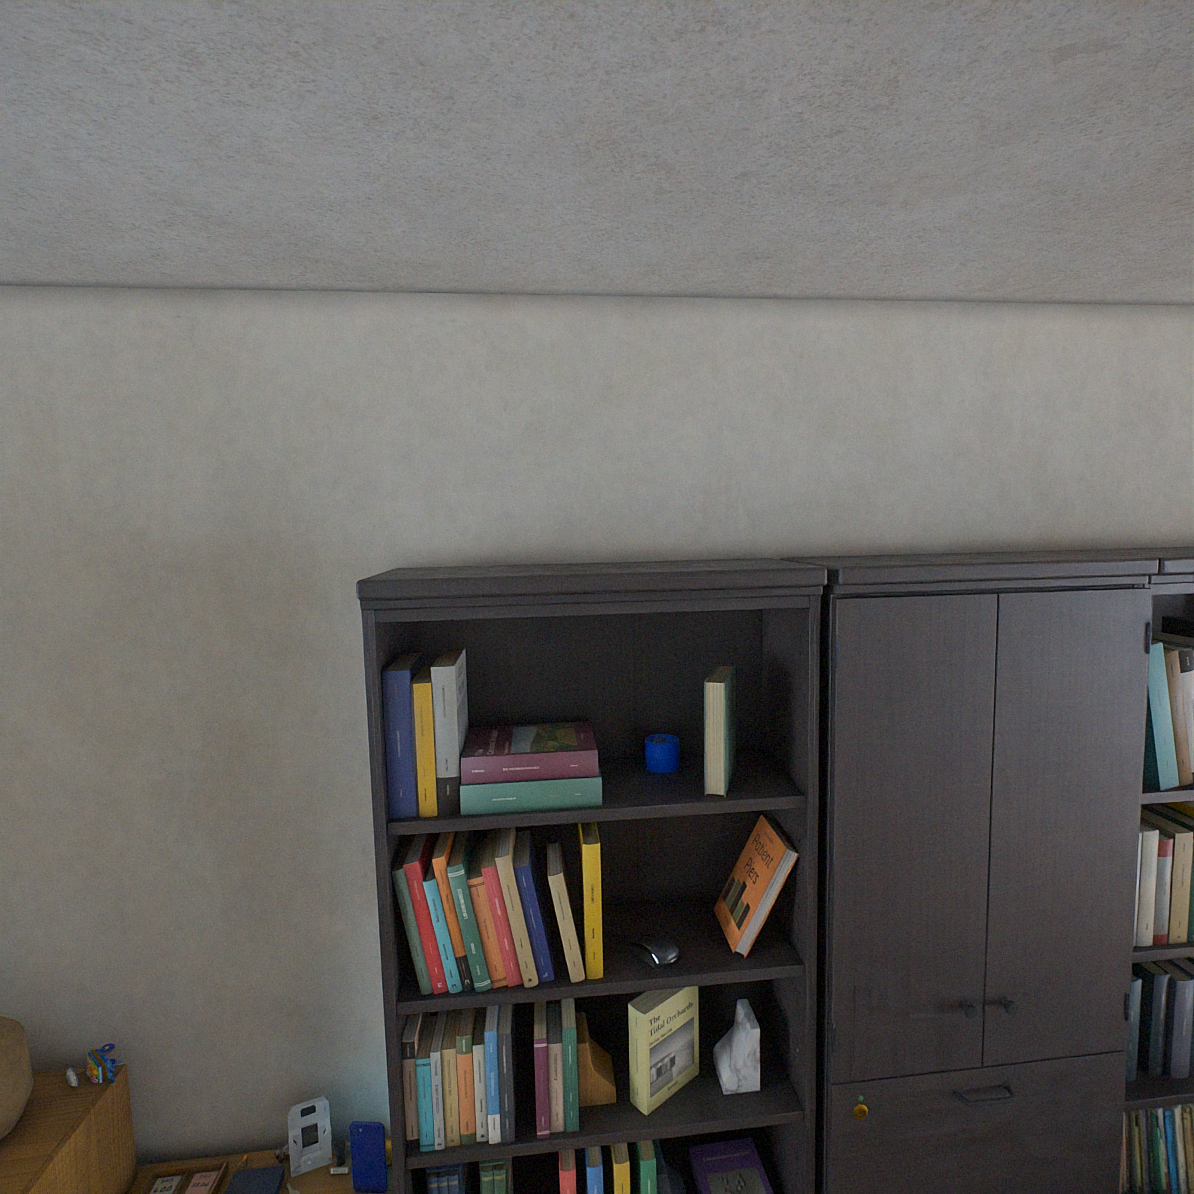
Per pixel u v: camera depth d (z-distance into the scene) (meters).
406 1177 1.291
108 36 0.661
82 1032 1.473
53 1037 1.467
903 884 1.311
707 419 1.506
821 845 1.341
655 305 1.470
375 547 1.449
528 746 1.294
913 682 1.275
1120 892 1.368
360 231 1.112
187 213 1.036
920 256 1.270
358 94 0.759
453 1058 1.285
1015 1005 1.336
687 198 1.021
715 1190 1.489
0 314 1.327
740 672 1.538
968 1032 1.358
